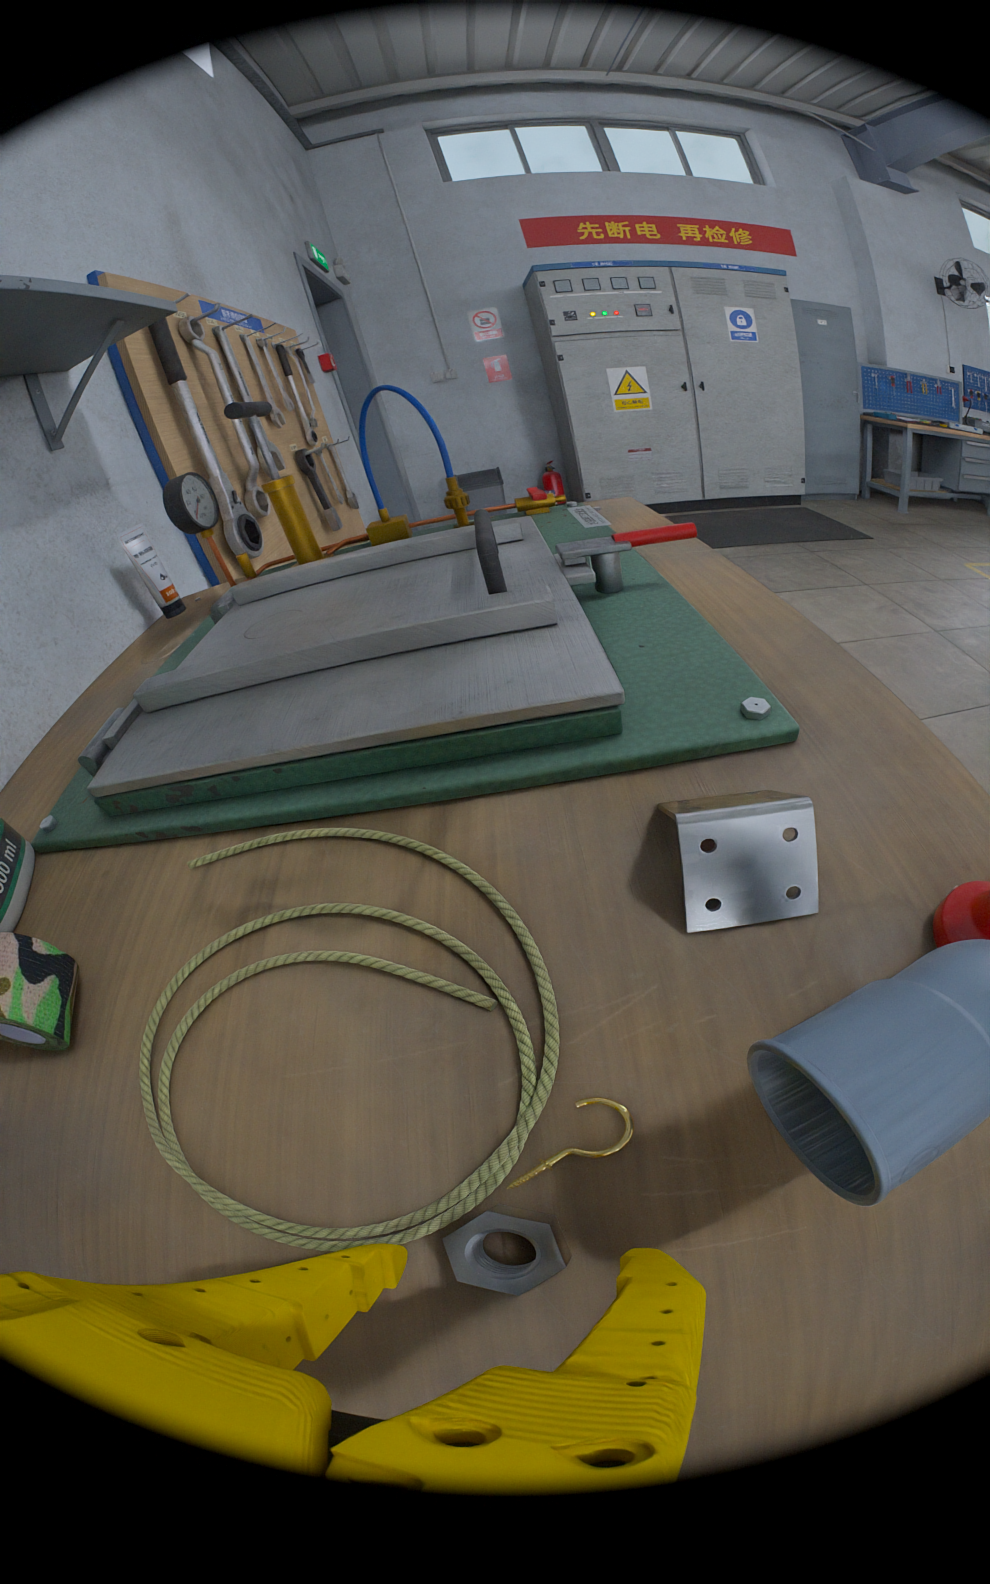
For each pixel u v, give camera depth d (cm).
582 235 192.2
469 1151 12.0
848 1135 6.7
